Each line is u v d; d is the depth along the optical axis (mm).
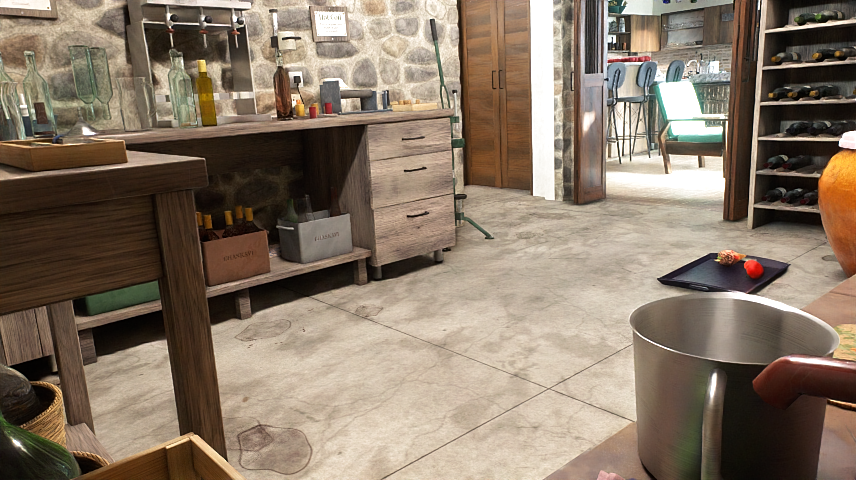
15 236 770
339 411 1983
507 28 5786
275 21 3279
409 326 2669
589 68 5048
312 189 3591
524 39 5666
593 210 4883
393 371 2245
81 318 2452
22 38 2713
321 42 3634
